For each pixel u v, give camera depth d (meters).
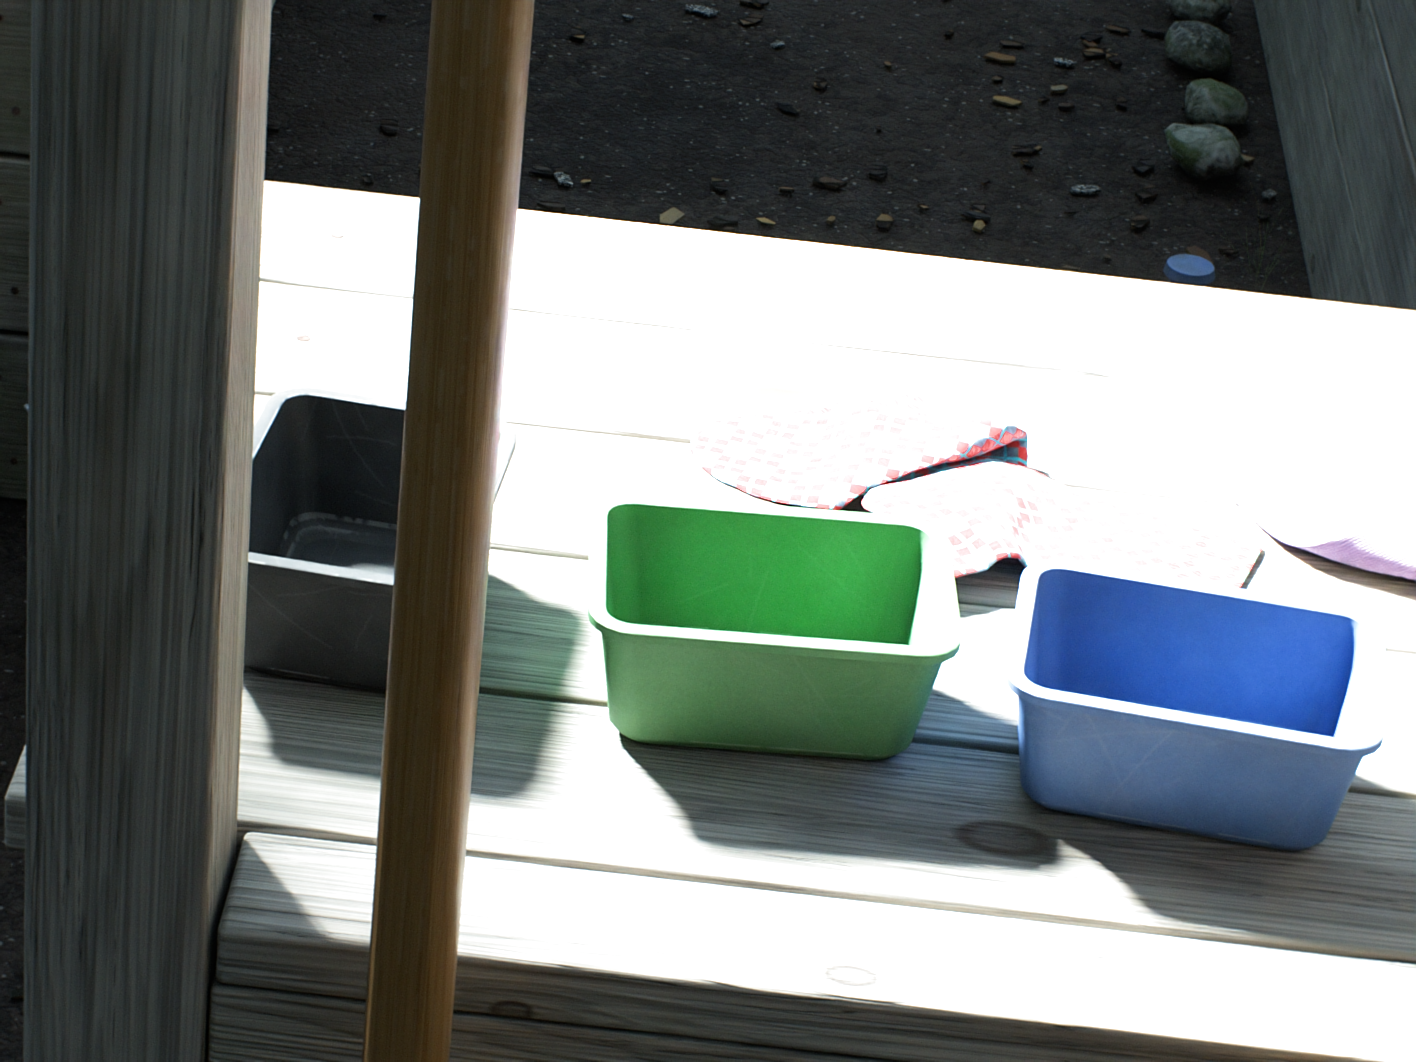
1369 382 1.601
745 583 1.354
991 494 1.451
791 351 1.576
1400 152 3.260
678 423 1.511
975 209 3.765
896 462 1.468
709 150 3.841
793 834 1.267
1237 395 1.579
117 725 1.152
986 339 1.604
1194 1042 1.191
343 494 1.400
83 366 1.090
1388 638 1.418
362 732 1.296
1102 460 1.519
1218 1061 1.194
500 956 1.193
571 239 1.649
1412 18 3.278
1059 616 1.337
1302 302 1.666
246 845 1.232
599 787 1.280
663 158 3.813
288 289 1.580
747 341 1.580
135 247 1.070
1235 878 1.270
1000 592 1.420
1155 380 1.583
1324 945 1.242
